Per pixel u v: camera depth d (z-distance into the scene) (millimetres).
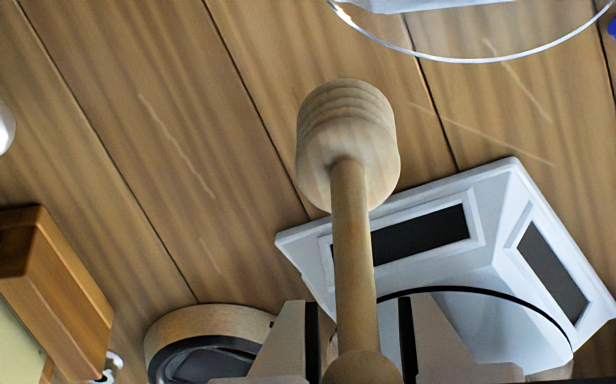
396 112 567
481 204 583
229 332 663
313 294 625
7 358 627
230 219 625
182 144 591
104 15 540
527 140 574
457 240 586
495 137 574
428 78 552
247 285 659
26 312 620
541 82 549
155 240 639
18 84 571
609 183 589
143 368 717
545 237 599
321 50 545
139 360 712
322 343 689
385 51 543
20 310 619
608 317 644
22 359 638
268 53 549
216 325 665
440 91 557
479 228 581
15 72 566
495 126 569
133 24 542
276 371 207
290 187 606
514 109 561
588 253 624
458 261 585
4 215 628
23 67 564
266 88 563
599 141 571
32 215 622
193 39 546
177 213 624
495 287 589
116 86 568
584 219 607
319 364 221
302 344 215
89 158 601
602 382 177
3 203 628
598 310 638
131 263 653
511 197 581
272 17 534
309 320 226
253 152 591
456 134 574
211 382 199
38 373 650
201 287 663
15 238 616
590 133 568
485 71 547
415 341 219
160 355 676
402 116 569
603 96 552
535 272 600
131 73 562
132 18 540
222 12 534
